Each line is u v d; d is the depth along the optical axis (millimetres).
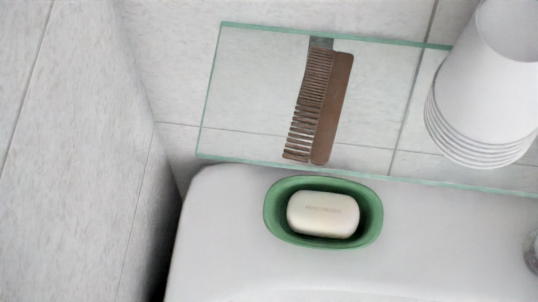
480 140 512
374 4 559
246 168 821
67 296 568
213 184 814
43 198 497
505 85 461
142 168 745
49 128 493
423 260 778
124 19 620
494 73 457
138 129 713
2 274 447
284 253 783
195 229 794
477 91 477
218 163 828
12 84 430
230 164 823
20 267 472
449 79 499
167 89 714
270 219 774
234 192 810
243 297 774
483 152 525
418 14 562
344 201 776
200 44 638
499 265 774
